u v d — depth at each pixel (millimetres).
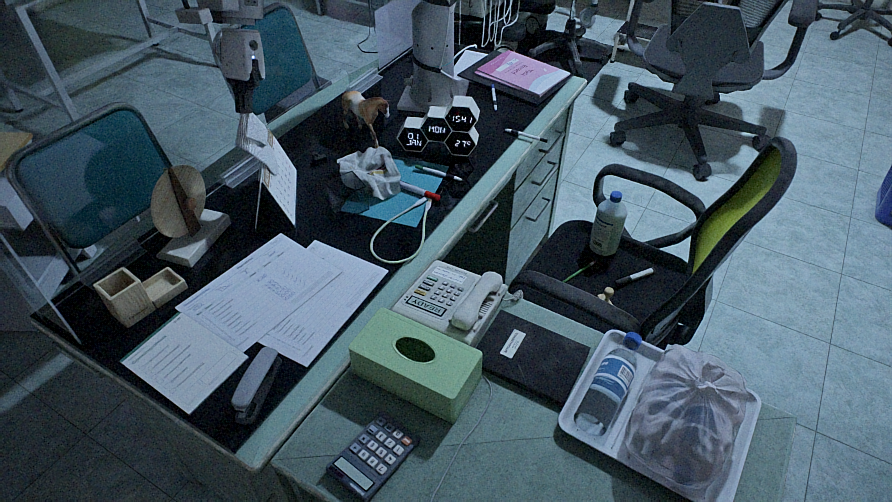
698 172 2764
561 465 1032
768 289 2293
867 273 2351
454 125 1589
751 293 2278
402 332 1135
